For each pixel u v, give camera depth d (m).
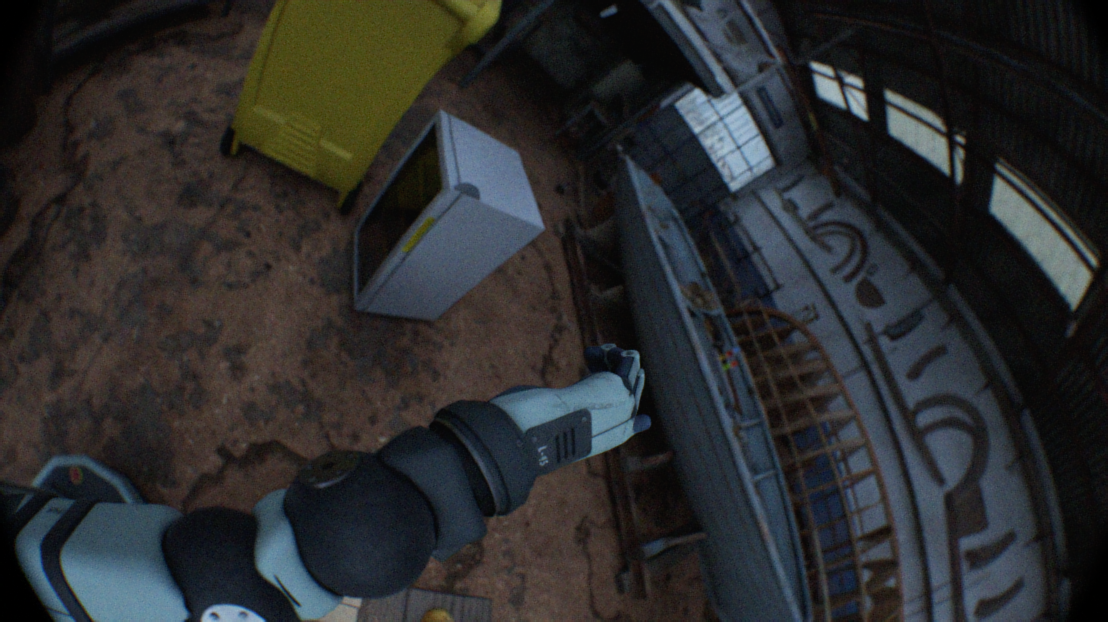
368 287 1.338
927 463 3.309
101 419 0.364
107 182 0.516
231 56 1.203
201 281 0.884
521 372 2.126
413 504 0.119
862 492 4.056
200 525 0.062
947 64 2.142
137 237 0.653
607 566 1.742
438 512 0.130
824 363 3.876
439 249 1.260
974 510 2.045
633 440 2.670
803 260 7.771
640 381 0.237
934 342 4.189
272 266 1.185
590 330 2.762
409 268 1.302
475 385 1.804
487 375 1.904
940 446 3.242
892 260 5.694
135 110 0.626
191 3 0.741
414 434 0.142
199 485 0.601
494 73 4.726
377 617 0.360
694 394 1.908
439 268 1.371
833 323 6.339
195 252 0.888
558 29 7.154
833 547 2.604
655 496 2.519
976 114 1.978
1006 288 2.484
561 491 1.855
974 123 2.109
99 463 0.253
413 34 0.965
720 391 2.856
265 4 1.523
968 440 2.795
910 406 4.115
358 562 0.088
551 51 7.596
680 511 2.671
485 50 4.409
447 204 1.064
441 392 1.618
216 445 0.721
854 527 3.784
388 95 1.151
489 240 1.311
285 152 1.178
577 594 1.493
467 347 1.893
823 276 7.090
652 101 4.656
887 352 4.994
